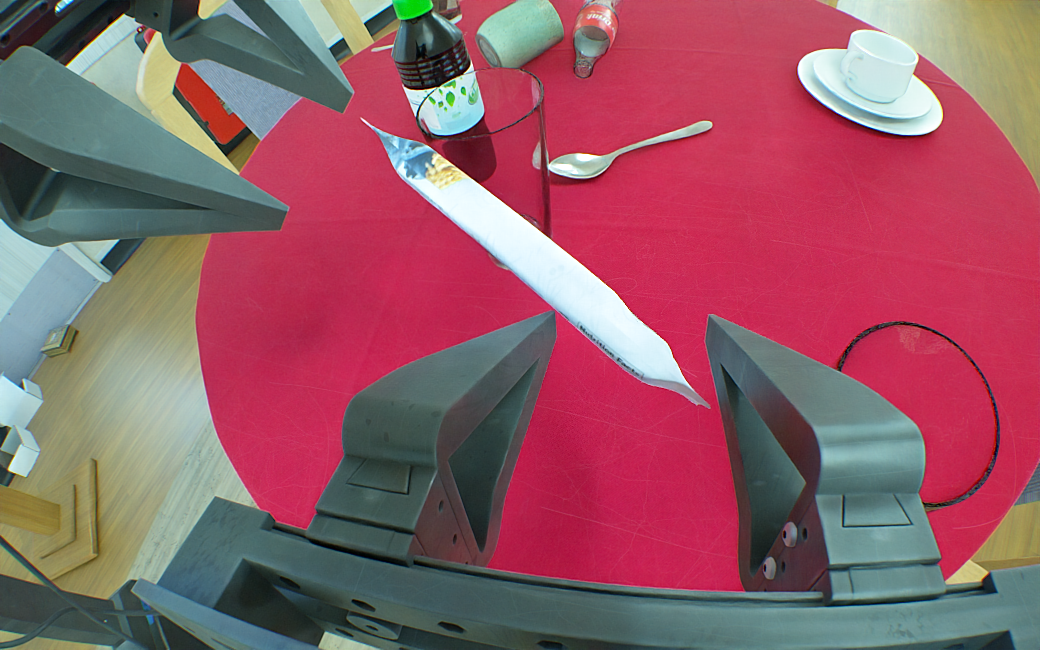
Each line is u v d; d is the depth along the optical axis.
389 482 0.077
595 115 0.499
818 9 0.569
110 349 1.633
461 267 0.422
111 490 1.277
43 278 1.654
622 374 0.341
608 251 0.399
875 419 0.064
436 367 0.099
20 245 1.504
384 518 0.071
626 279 0.381
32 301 1.637
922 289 0.318
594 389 0.339
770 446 0.102
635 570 0.272
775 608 0.052
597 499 0.300
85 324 1.778
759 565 0.090
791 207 0.386
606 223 0.415
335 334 0.413
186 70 1.650
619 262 0.391
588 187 0.442
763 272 0.358
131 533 1.181
